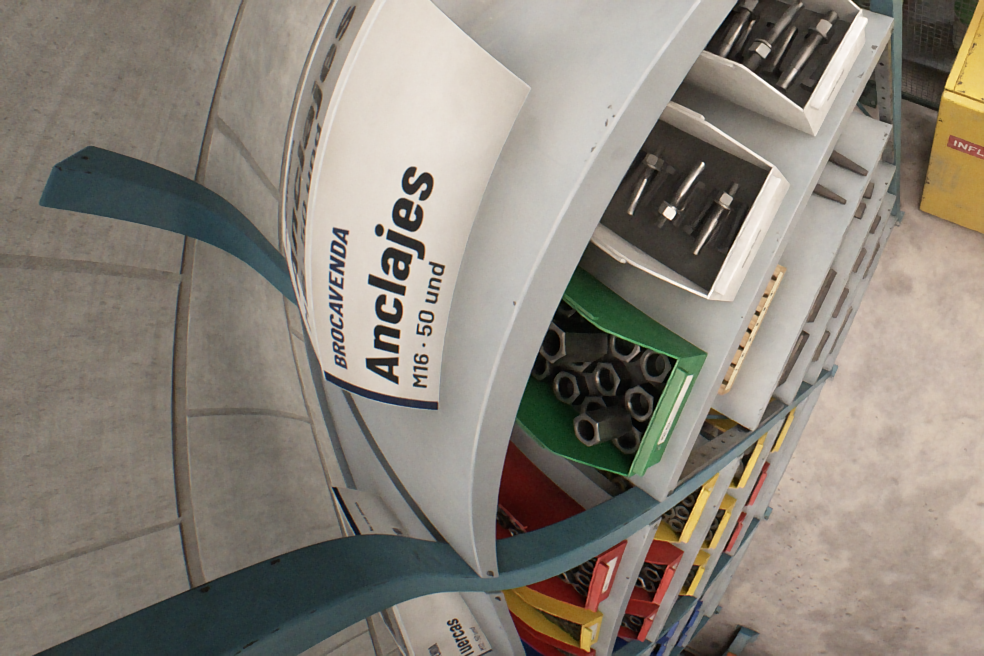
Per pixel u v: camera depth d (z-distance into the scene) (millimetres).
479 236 150
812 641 966
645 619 343
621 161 188
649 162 428
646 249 420
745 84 458
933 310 1707
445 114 133
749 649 891
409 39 108
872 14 599
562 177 165
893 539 1267
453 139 139
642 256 387
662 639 465
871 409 1528
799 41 538
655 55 192
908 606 1095
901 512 1326
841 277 1044
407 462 74
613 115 178
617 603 230
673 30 198
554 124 177
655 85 197
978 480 1383
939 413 1517
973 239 1837
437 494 73
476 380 120
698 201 445
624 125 184
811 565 1198
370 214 89
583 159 169
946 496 1355
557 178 165
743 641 887
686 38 208
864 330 1673
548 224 155
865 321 1690
